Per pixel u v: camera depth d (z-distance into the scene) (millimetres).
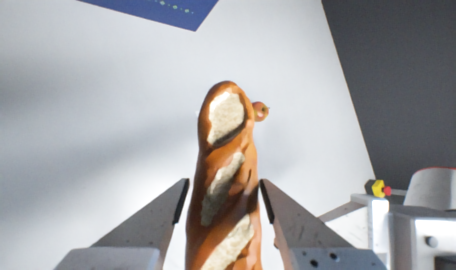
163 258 72
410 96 745
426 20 646
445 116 693
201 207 97
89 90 349
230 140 111
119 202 355
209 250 88
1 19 297
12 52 300
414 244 98
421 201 253
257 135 560
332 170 754
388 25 721
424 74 695
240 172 104
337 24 843
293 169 629
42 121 310
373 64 797
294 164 634
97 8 372
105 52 370
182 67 456
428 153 766
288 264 64
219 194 100
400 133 812
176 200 93
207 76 491
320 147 726
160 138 409
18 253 278
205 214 96
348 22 810
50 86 320
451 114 680
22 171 291
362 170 892
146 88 405
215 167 104
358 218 105
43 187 301
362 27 781
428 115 726
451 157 720
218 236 90
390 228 108
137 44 405
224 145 110
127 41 395
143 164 385
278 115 618
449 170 273
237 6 576
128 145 374
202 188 101
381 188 853
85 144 337
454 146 703
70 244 311
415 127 768
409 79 730
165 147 413
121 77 381
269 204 94
